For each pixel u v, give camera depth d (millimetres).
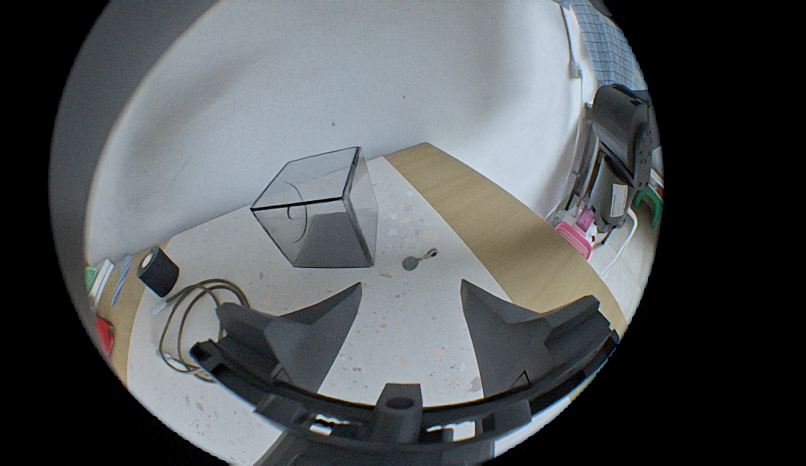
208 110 228
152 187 244
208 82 207
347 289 100
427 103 308
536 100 359
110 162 170
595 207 79
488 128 364
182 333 100
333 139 305
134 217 249
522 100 349
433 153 283
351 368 81
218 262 194
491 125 362
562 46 270
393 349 88
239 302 139
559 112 411
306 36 217
